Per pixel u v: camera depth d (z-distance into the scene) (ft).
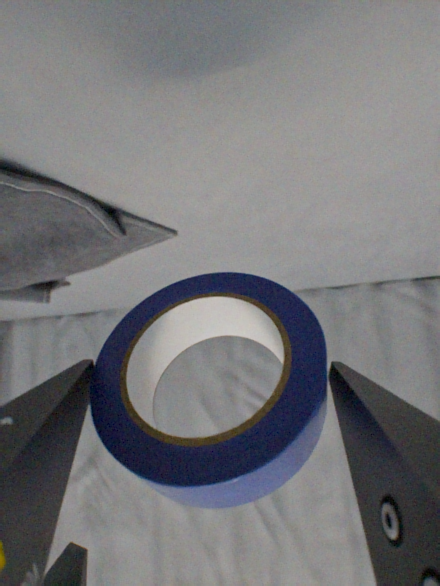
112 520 2.090
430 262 1.524
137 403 0.306
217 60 0.475
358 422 0.258
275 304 0.320
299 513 1.856
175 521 1.999
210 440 0.252
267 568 1.802
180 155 0.687
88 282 1.599
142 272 1.480
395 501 0.202
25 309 2.162
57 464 0.242
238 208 0.929
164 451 0.254
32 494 0.207
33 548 0.207
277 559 1.819
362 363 1.848
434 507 0.166
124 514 2.074
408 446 0.204
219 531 1.946
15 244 0.911
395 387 1.794
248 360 2.013
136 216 0.939
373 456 0.232
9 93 0.509
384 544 0.213
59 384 0.269
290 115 0.589
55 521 0.238
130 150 0.663
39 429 0.217
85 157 0.677
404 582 0.189
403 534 0.192
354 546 1.718
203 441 0.253
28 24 0.408
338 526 1.740
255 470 0.233
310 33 0.439
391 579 0.203
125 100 0.538
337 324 1.935
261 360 2.022
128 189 0.805
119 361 0.316
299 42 0.452
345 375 0.294
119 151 0.664
